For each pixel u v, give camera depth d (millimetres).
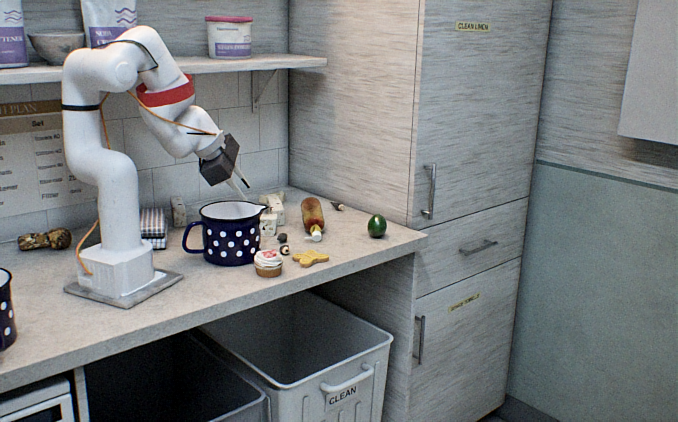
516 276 2265
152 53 1286
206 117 1440
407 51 1686
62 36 1436
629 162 1923
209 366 1760
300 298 2164
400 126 1756
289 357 2258
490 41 1833
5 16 1376
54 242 1555
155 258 1542
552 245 2173
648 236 1922
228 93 1949
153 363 1906
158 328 1243
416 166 1751
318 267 1513
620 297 2025
